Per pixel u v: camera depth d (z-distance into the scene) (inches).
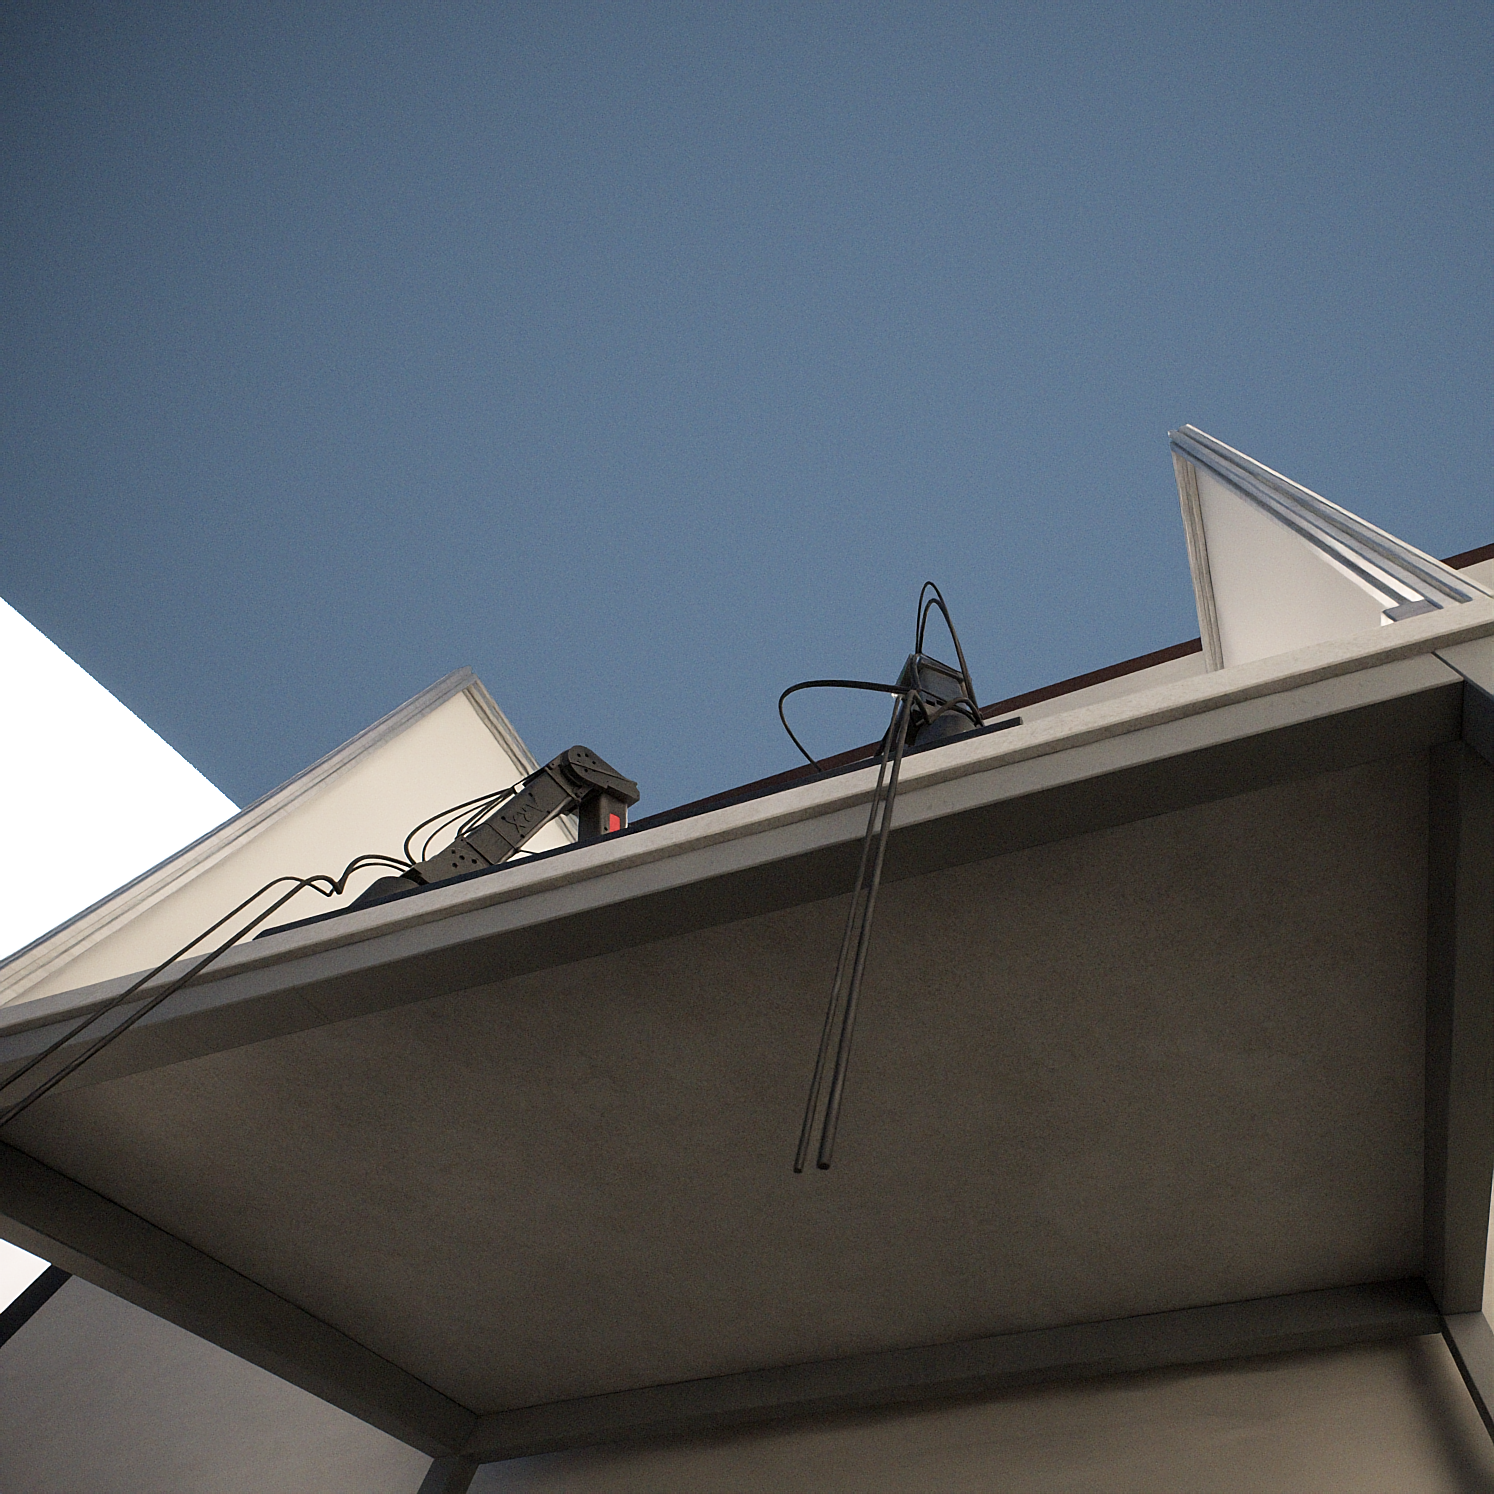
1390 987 26.64
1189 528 53.99
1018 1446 40.55
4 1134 30.84
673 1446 46.52
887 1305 39.00
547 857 26.55
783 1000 26.98
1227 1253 36.21
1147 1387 40.69
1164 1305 38.96
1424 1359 37.86
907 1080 29.32
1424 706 18.91
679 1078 29.31
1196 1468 37.45
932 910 24.74
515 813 37.08
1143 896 24.43
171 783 215.65
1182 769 19.89
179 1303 34.72
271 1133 31.11
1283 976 26.34
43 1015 27.31
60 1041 21.60
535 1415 44.88
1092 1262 36.66
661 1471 45.66
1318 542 29.23
